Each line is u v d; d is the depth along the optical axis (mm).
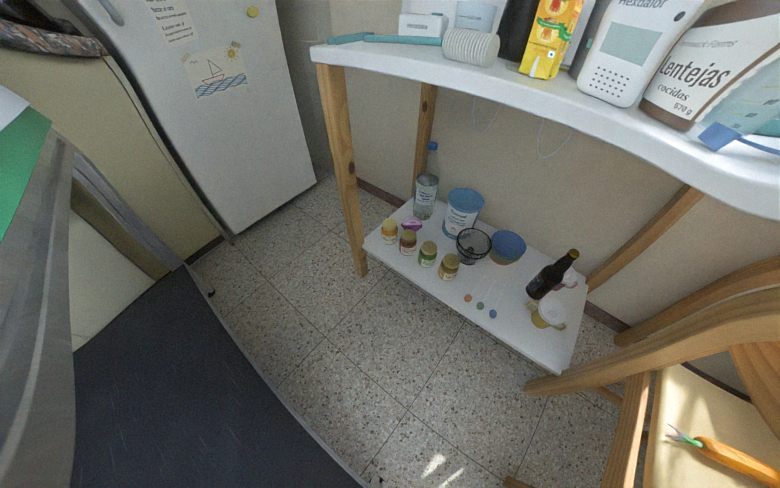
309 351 813
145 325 598
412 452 632
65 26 565
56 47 361
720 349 265
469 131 778
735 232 422
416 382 762
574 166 633
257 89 796
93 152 480
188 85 601
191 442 428
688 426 289
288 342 830
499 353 825
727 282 445
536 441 641
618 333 863
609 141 212
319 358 800
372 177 1286
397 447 640
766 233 390
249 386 530
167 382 507
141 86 493
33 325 120
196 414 472
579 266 824
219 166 836
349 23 756
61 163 289
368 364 795
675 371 352
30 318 123
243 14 598
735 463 245
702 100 174
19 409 93
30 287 139
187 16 481
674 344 285
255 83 777
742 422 292
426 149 871
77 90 408
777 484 239
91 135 460
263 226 1195
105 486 351
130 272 729
